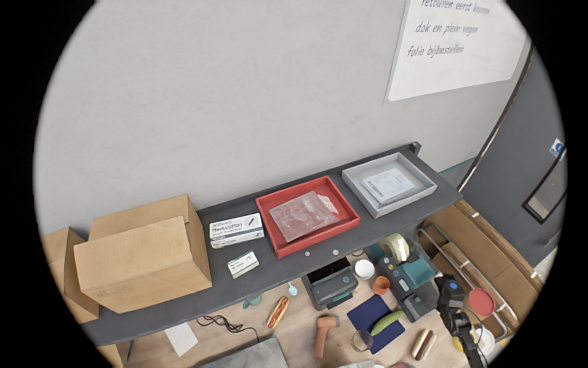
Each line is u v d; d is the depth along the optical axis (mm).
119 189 582
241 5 440
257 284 572
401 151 963
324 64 605
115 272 423
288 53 547
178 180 647
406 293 959
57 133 425
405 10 585
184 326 957
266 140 686
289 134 708
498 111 1212
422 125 973
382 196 765
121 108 465
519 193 1325
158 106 499
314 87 638
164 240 464
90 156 494
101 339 446
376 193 774
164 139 554
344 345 917
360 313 1009
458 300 738
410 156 939
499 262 1245
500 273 1253
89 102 426
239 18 455
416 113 902
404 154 948
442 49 731
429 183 788
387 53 662
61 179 489
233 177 725
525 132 1201
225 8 432
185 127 558
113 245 439
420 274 968
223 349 900
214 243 621
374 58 656
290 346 916
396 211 738
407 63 711
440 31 677
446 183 828
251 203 760
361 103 748
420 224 1870
